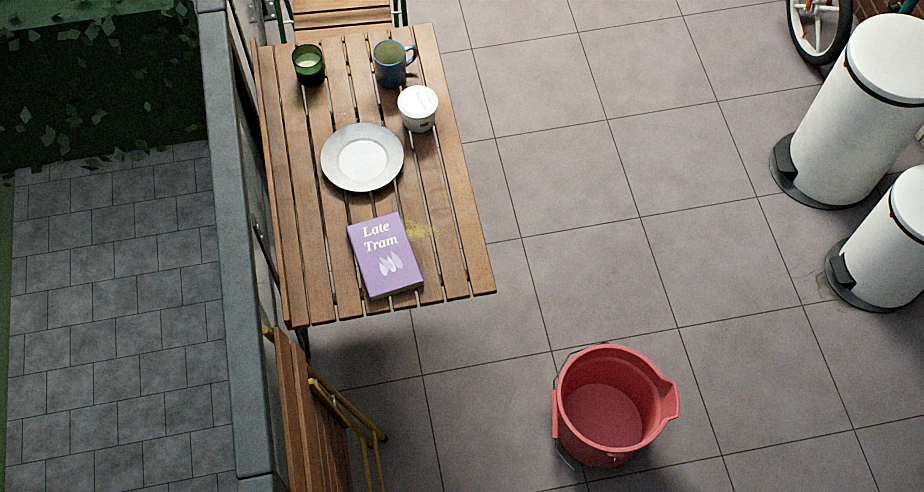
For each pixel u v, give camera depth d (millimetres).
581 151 3105
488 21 3374
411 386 2703
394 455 2606
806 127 2876
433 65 2335
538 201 3009
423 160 2197
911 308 2838
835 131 2729
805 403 2690
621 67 3277
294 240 2090
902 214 2500
